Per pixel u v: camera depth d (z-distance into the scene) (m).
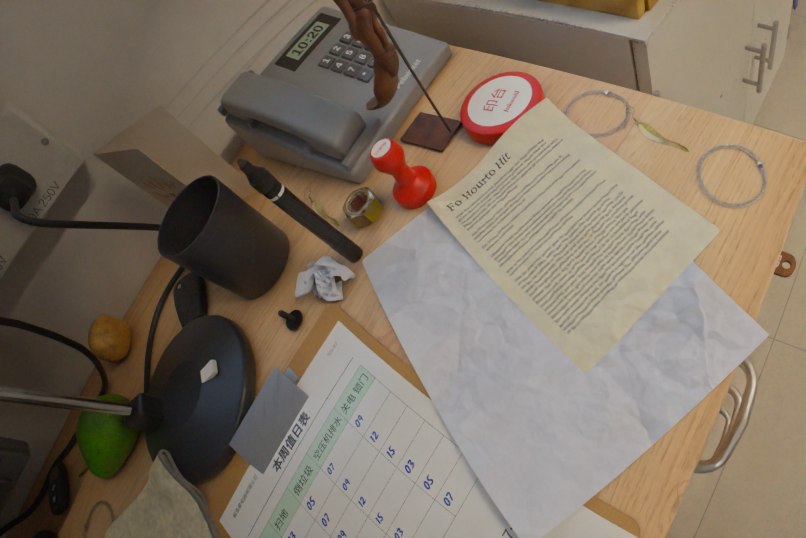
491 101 0.414
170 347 0.292
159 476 0.228
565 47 0.515
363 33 0.294
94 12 0.231
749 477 0.920
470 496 0.265
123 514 0.219
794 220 1.221
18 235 0.197
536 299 0.336
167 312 0.329
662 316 0.329
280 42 0.443
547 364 0.313
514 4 0.506
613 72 0.522
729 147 0.400
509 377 0.308
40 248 0.231
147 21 0.283
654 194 0.379
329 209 0.383
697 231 0.361
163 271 0.352
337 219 0.377
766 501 0.893
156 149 0.294
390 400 0.295
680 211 0.370
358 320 0.329
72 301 0.267
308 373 0.302
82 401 0.192
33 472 0.224
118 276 0.315
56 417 0.252
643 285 0.340
